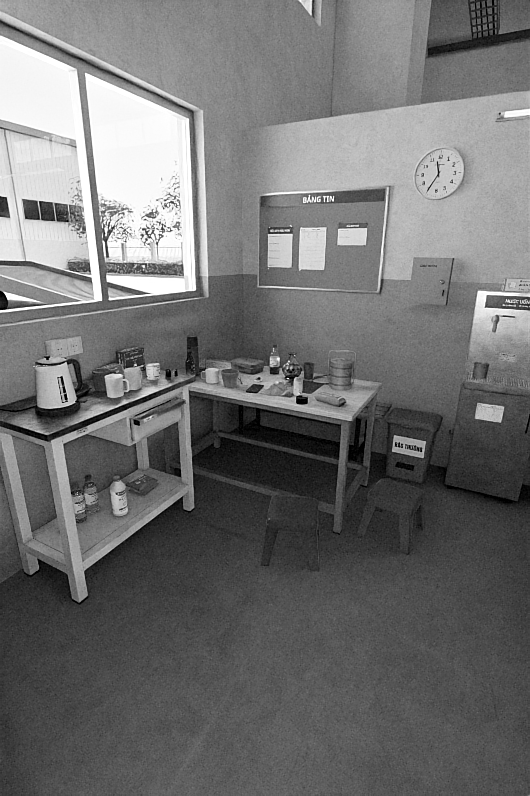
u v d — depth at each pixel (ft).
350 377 8.175
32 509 6.824
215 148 9.478
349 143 9.216
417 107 8.432
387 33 13.376
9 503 6.263
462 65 24.635
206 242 9.772
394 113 8.650
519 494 8.543
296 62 12.102
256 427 11.746
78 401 5.877
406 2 12.913
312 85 13.246
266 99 11.016
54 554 6.216
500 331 7.910
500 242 8.427
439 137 8.403
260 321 11.549
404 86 13.575
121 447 8.395
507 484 8.595
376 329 10.109
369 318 10.113
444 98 25.507
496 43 23.626
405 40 13.207
